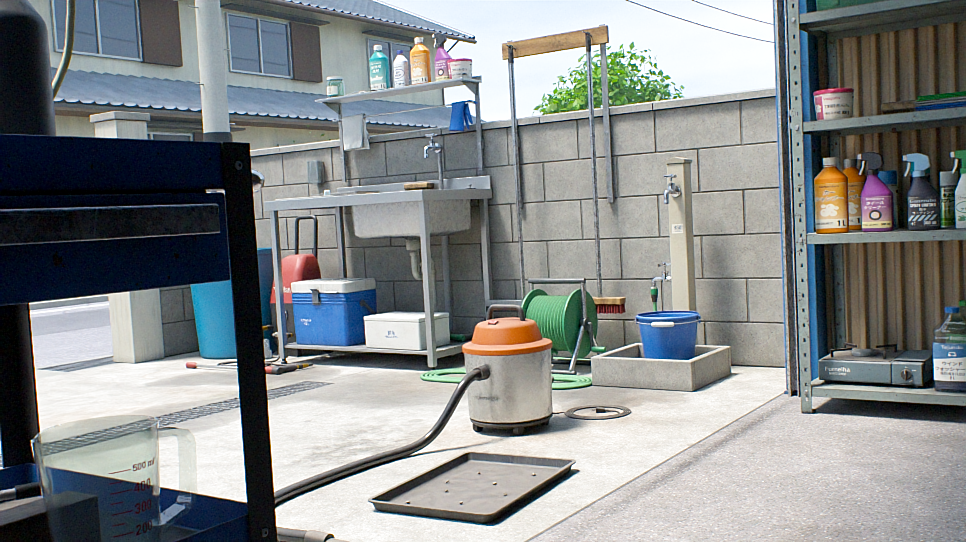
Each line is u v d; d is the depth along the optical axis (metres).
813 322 3.535
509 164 4.850
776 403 3.443
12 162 0.674
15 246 0.669
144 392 4.427
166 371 5.055
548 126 4.700
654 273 4.449
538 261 4.798
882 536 2.054
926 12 3.150
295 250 5.522
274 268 5.057
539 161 4.745
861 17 3.229
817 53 3.557
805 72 3.476
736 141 4.179
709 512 2.275
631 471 2.663
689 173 4.173
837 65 3.532
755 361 4.212
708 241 4.289
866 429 2.992
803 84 3.484
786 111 3.521
